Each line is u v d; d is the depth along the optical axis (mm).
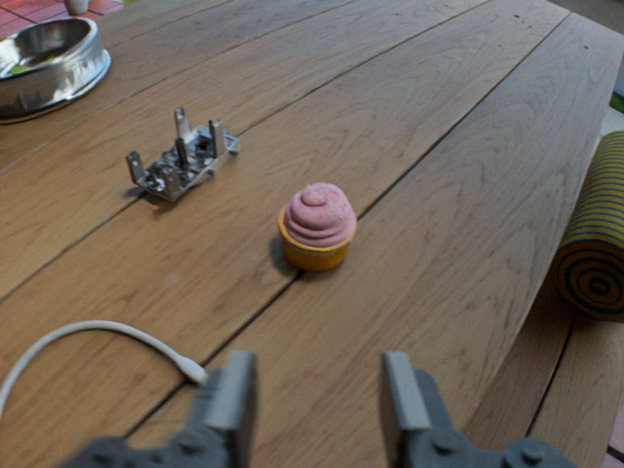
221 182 422
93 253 356
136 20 707
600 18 2183
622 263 606
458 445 84
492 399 603
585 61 731
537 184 452
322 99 533
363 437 270
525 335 678
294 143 469
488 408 593
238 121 493
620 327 690
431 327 328
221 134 414
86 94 530
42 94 480
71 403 268
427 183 438
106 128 477
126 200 400
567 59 720
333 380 296
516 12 878
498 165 468
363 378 298
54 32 575
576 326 691
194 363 289
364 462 259
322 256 340
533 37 773
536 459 75
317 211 331
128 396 277
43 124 484
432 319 333
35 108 485
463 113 537
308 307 335
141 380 286
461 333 325
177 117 415
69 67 489
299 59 605
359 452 263
